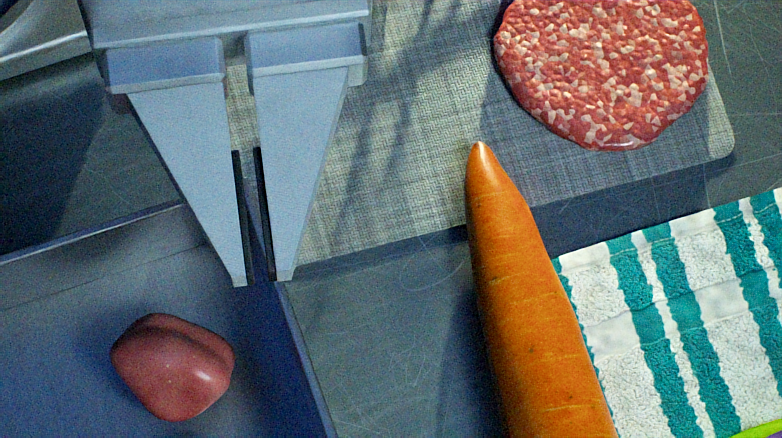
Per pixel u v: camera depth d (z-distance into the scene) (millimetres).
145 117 455
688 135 942
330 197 927
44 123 937
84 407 535
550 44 941
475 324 913
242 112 939
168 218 515
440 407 900
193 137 454
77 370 538
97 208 924
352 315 912
